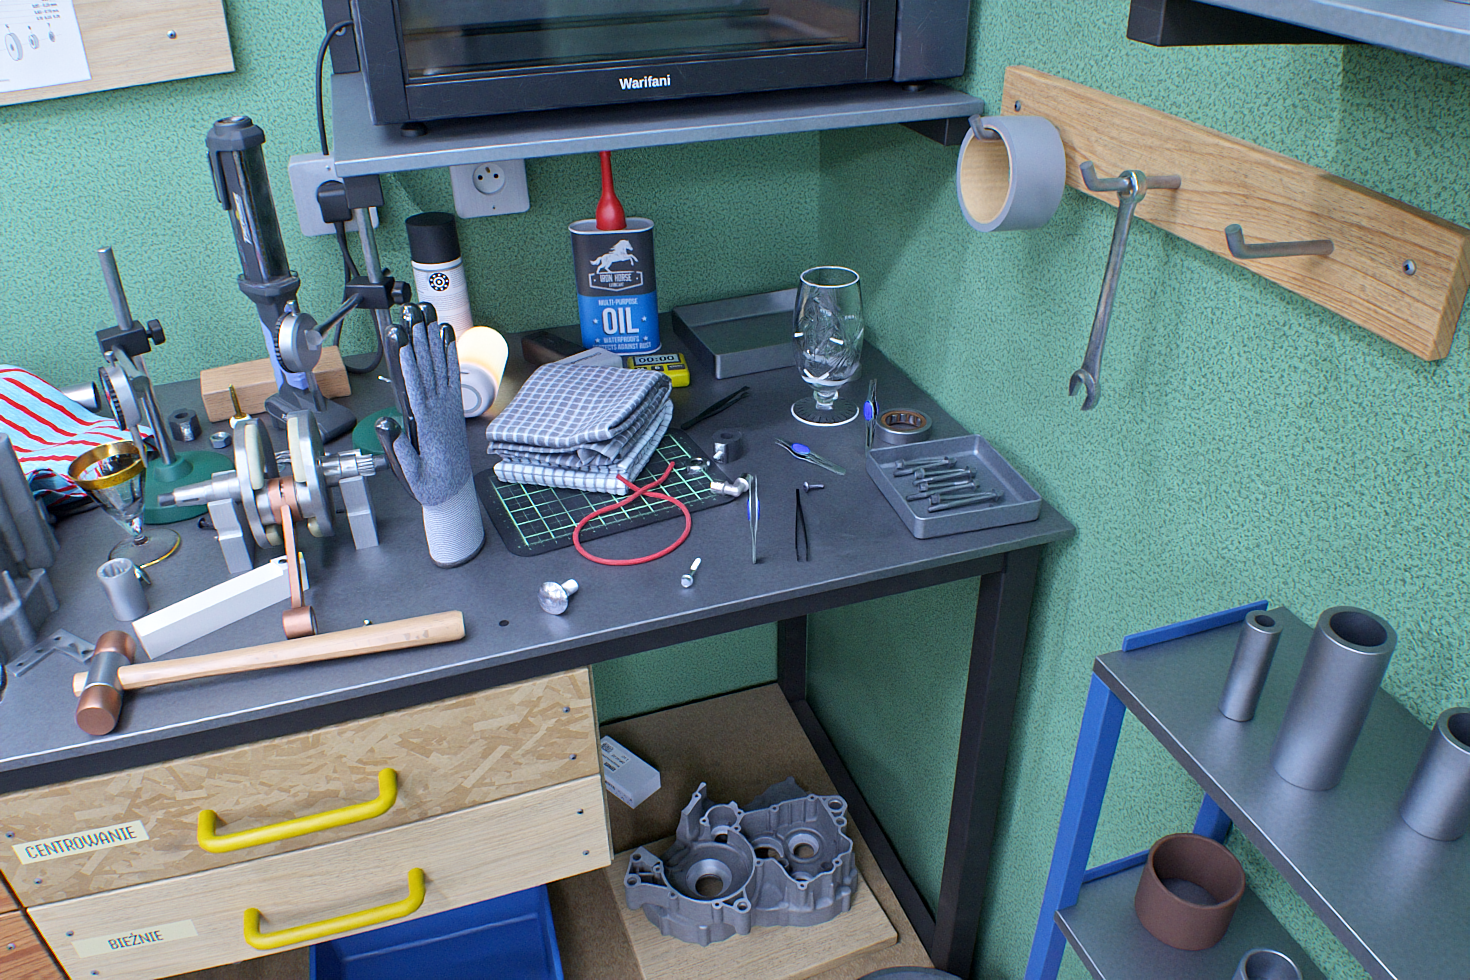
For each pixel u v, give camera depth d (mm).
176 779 855
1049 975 920
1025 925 1307
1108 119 846
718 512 1051
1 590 860
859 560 978
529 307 1433
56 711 817
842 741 1847
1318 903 570
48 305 1228
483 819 989
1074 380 870
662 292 1485
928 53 1017
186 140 1193
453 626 877
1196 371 836
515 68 908
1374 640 602
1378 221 623
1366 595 714
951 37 1017
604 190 1276
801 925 1465
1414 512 663
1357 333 681
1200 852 865
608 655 937
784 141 1432
